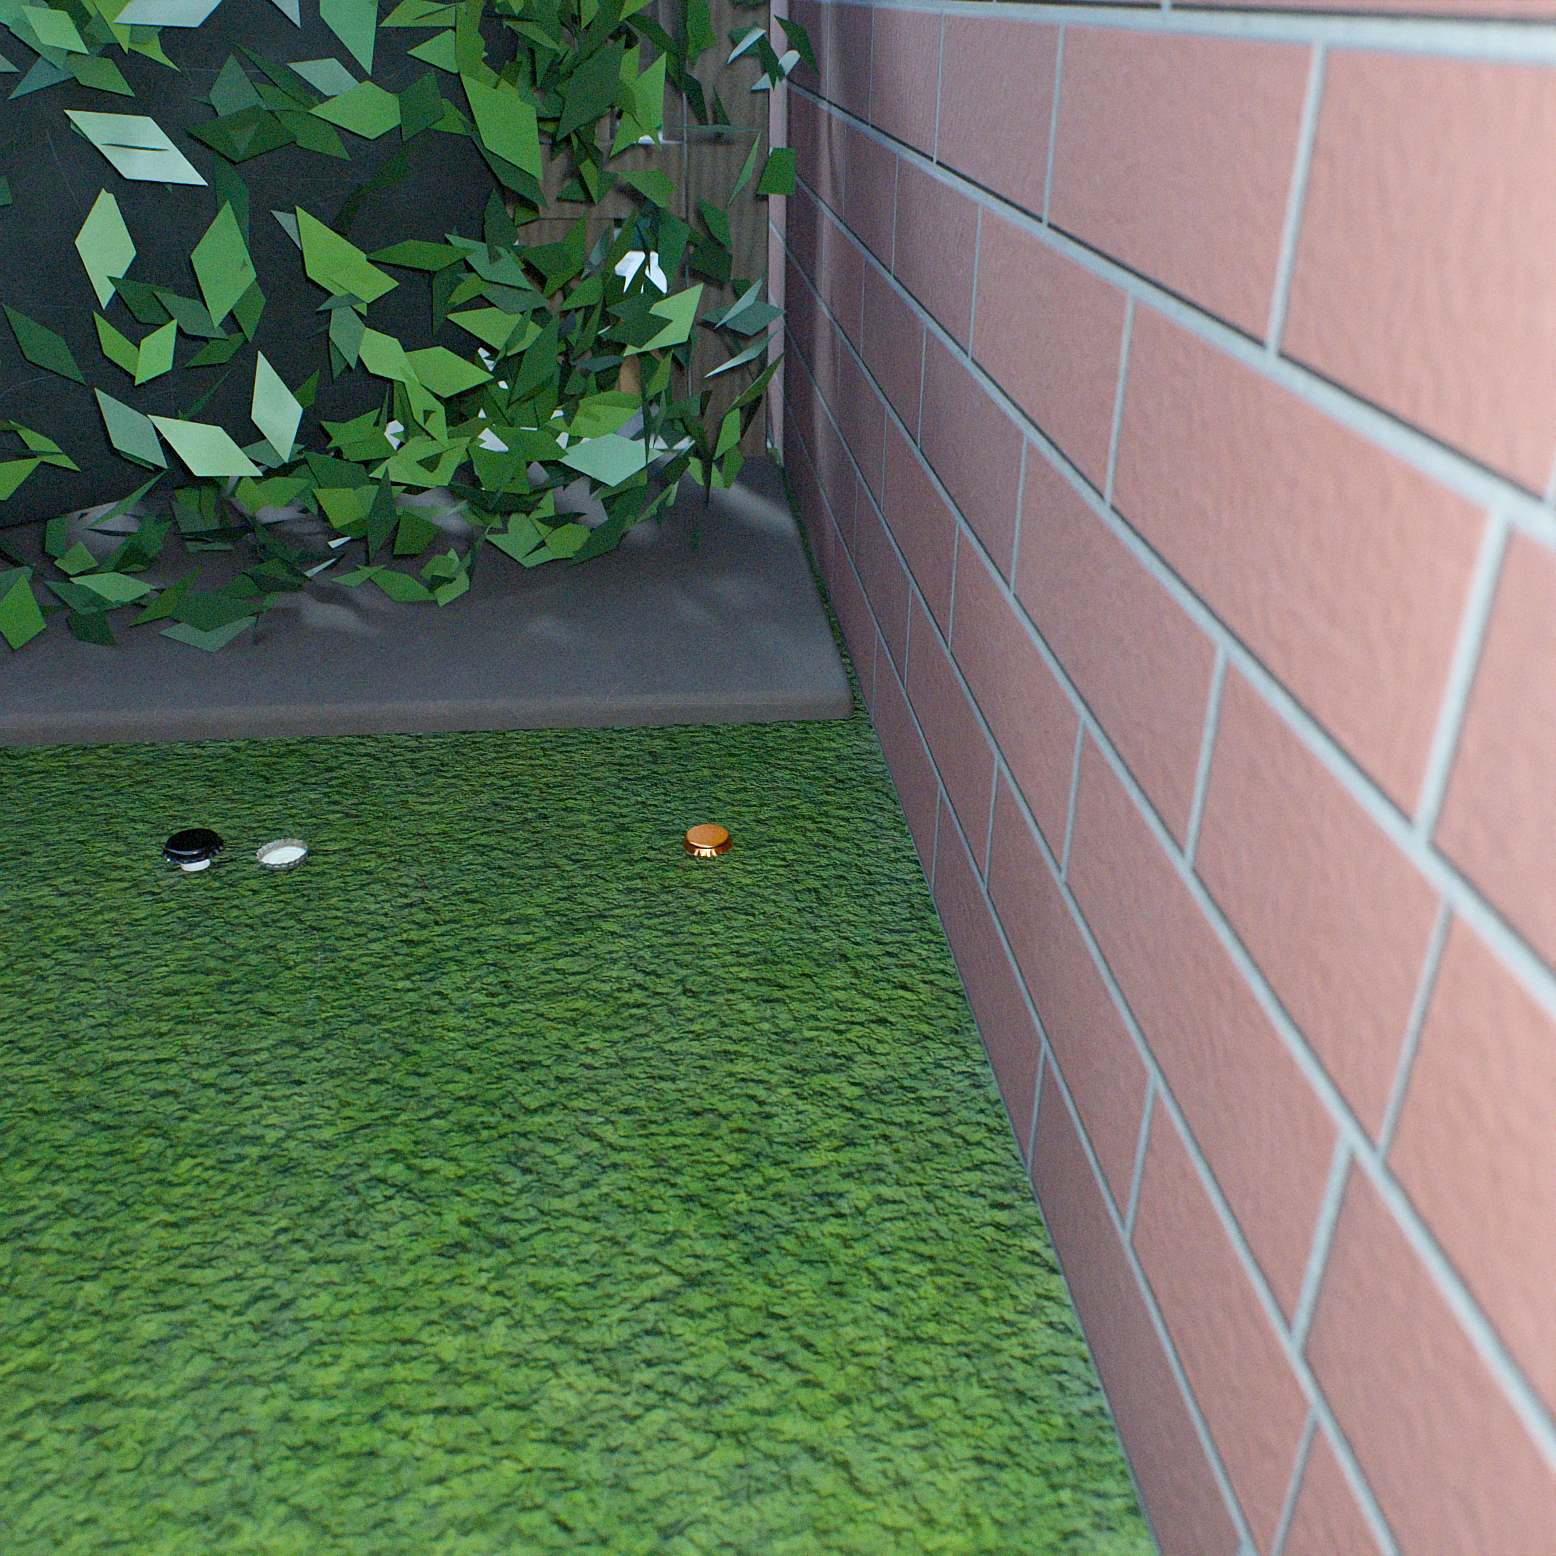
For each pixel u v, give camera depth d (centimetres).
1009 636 64.7
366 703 102.1
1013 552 63.5
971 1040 73.3
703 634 113.3
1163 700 45.8
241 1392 54.6
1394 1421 32.9
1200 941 43.5
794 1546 49.4
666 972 78.1
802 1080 70.5
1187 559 43.4
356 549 129.4
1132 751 48.9
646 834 90.7
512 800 94.3
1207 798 42.5
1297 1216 37.5
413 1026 73.8
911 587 87.5
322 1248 60.8
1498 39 27.1
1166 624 45.4
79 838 89.6
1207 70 40.7
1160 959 47.0
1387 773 32.2
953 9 71.2
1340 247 33.4
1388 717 32.0
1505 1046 28.1
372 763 98.6
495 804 93.8
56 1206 62.8
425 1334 57.0
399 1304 58.3
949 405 75.2
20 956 78.8
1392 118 31.0
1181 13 42.4
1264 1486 40.2
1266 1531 40.2
